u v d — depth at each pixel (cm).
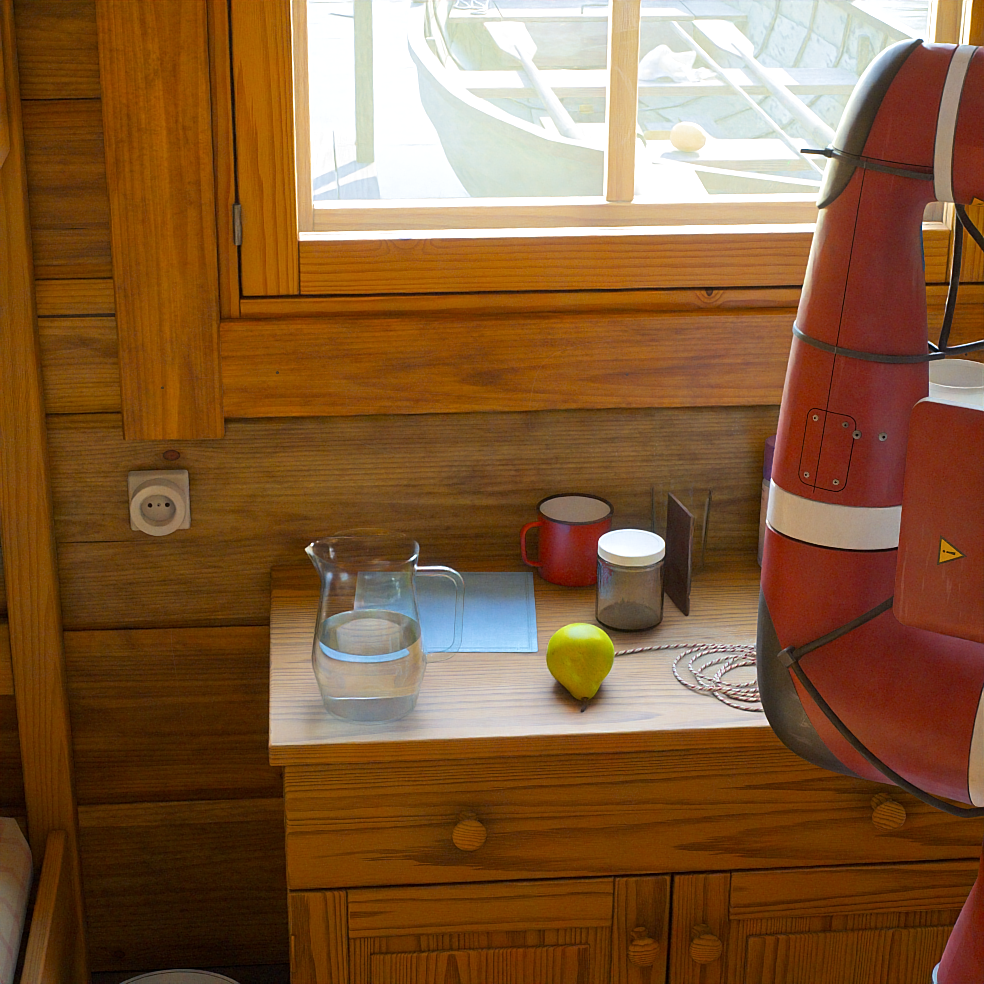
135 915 259.1
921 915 220.4
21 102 219.8
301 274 229.0
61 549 239.2
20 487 230.1
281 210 226.0
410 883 211.9
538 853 211.9
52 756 243.5
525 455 240.1
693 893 215.6
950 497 134.9
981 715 139.7
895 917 220.1
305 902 211.6
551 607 231.7
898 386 140.8
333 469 238.5
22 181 217.9
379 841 209.6
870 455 141.5
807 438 142.8
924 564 137.6
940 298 237.3
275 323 229.5
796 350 143.2
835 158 137.9
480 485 241.0
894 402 141.0
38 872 249.4
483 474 240.5
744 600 233.8
